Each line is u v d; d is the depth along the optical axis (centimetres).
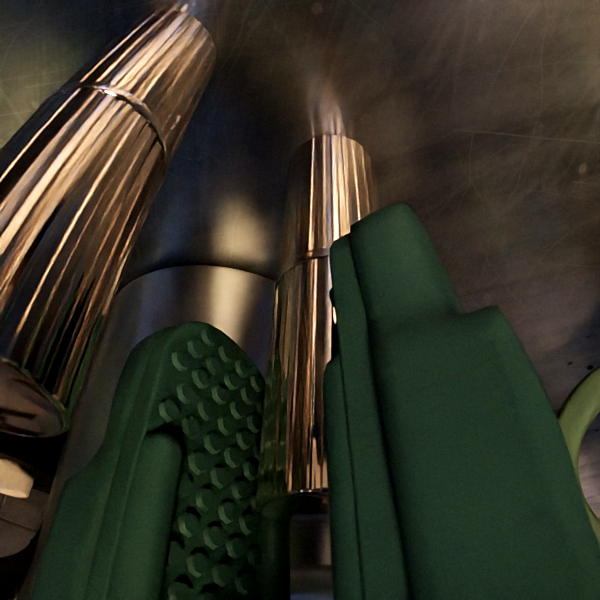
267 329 11.7
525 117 8.8
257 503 5.2
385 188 10.6
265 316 11.9
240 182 10.6
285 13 7.5
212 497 5.1
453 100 8.7
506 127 9.1
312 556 9.1
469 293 13.4
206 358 6.5
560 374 17.2
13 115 9.0
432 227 11.5
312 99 8.9
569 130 8.9
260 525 5.6
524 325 14.6
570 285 12.9
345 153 9.0
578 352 15.9
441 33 7.6
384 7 7.3
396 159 10.0
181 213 11.4
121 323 11.7
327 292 6.5
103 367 10.9
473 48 7.8
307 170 8.8
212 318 11.2
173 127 6.0
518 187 10.3
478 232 11.5
